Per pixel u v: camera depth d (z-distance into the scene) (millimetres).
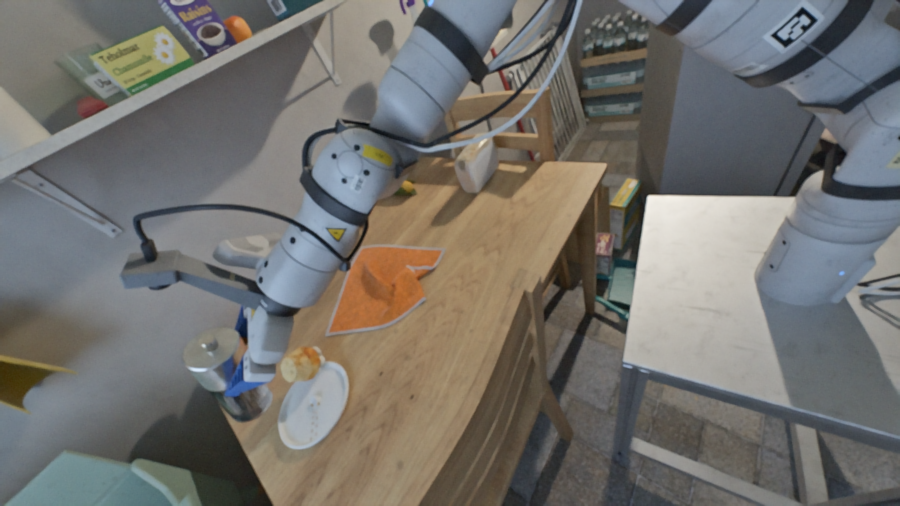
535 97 311
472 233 849
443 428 528
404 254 891
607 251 1309
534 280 432
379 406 598
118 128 652
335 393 648
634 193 1342
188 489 695
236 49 610
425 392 584
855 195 336
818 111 345
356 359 697
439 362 616
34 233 600
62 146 476
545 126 904
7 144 454
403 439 540
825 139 1327
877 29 289
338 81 981
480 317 654
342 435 586
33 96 565
